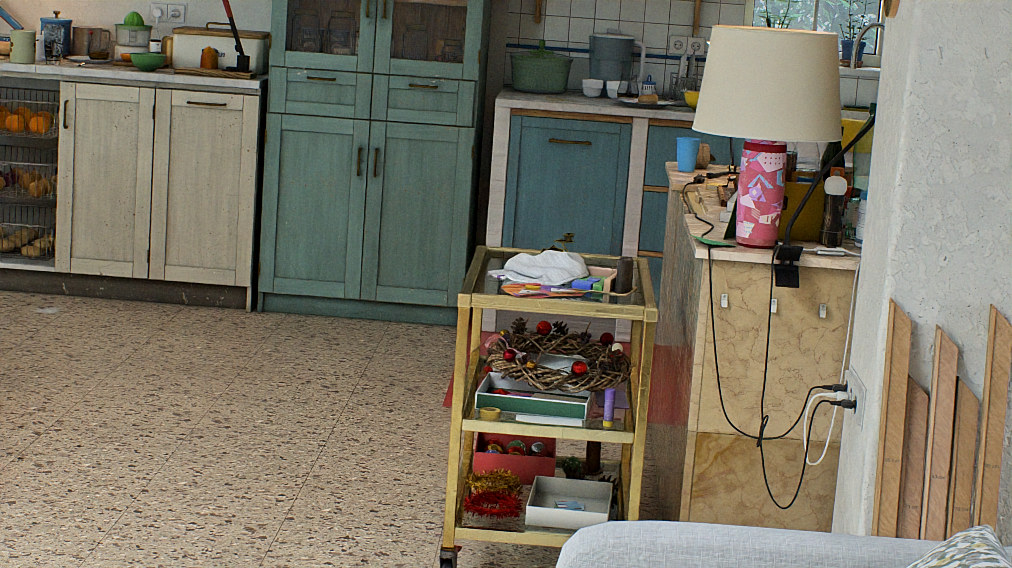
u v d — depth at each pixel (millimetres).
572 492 4554
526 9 7523
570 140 7033
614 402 4237
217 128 7076
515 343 4561
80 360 6239
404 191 7106
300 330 6954
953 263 3694
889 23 3897
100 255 7183
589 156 7040
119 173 7123
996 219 3675
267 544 4518
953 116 3643
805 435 3978
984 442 3688
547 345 4616
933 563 2371
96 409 5636
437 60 7462
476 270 4457
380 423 5715
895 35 3810
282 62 7031
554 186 7066
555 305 4142
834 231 4295
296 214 7140
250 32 7348
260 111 7078
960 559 2339
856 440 3912
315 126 7070
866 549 2556
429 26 7541
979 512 3694
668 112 6956
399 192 7108
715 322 4165
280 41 7018
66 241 7170
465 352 4170
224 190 7116
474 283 4298
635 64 7539
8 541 4399
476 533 4247
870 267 3906
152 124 7075
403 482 5115
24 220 7758
